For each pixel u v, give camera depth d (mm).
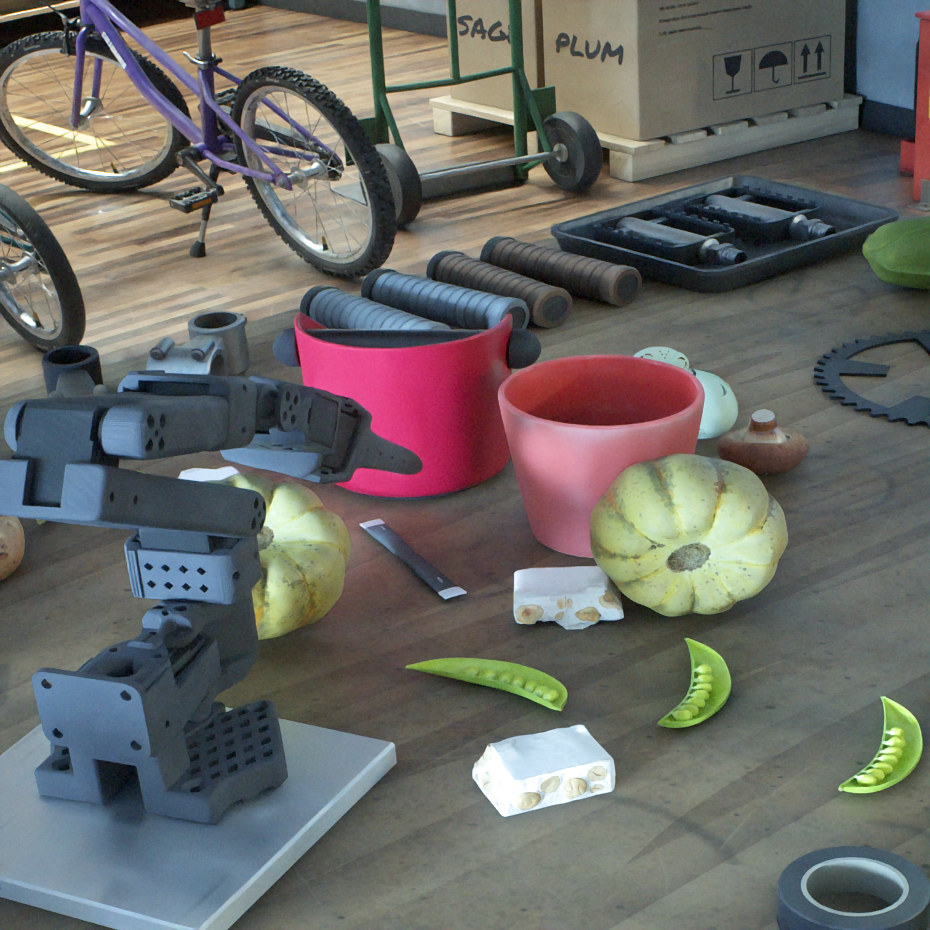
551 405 1128
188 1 3655
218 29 6028
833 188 4357
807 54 4568
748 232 1551
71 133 4984
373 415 1130
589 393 1133
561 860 876
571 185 4326
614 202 4282
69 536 1152
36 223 3327
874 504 1162
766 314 1427
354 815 907
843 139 4710
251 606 931
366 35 5844
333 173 3784
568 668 1011
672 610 1028
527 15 4444
